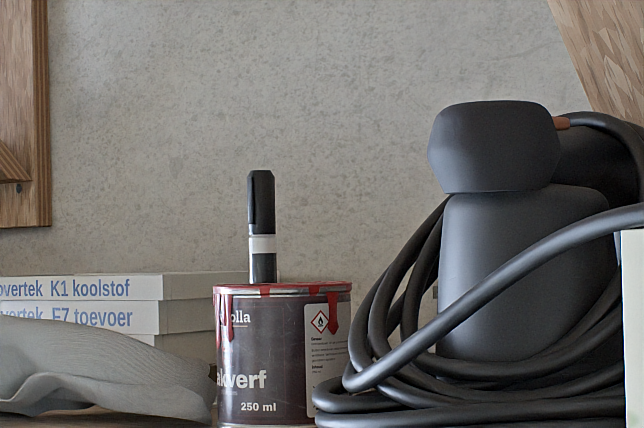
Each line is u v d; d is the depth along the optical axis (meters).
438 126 0.665
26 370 0.888
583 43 0.832
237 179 1.218
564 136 0.700
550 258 0.576
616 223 0.546
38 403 0.915
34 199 1.372
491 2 1.046
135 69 1.304
